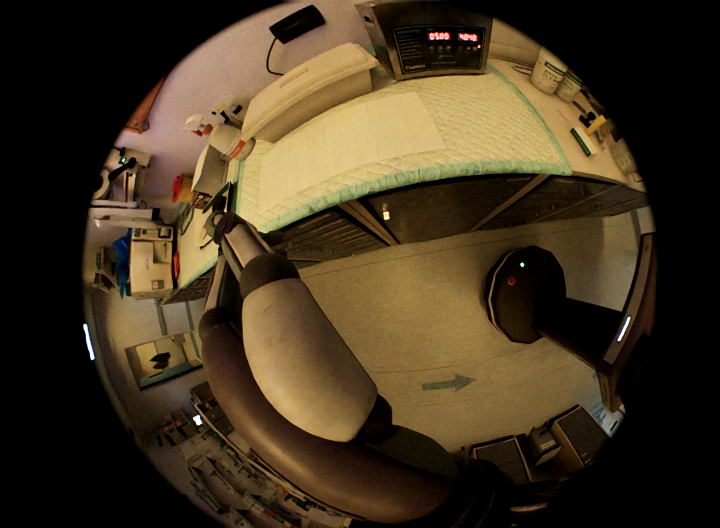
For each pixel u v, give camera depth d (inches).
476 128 7.98
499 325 29.95
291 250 24.71
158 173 10.30
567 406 25.03
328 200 11.61
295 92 7.71
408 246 44.62
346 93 9.54
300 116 10.93
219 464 30.18
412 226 24.26
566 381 27.58
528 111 5.74
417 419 46.14
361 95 10.18
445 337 42.94
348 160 10.97
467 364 41.15
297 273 2.13
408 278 45.13
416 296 44.77
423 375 45.11
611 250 18.81
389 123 9.83
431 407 44.61
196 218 17.76
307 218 15.14
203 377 94.65
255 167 14.29
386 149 10.06
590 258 24.83
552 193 11.31
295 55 6.34
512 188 11.85
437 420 44.05
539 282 26.28
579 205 13.70
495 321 32.62
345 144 10.96
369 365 49.85
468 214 20.40
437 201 14.97
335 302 51.72
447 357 42.90
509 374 36.79
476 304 40.11
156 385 43.18
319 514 20.04
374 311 48.34
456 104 8.05
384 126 9.94
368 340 49.40
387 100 9.60
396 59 6.12
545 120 5.26
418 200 14.50
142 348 68.77
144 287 15.98
